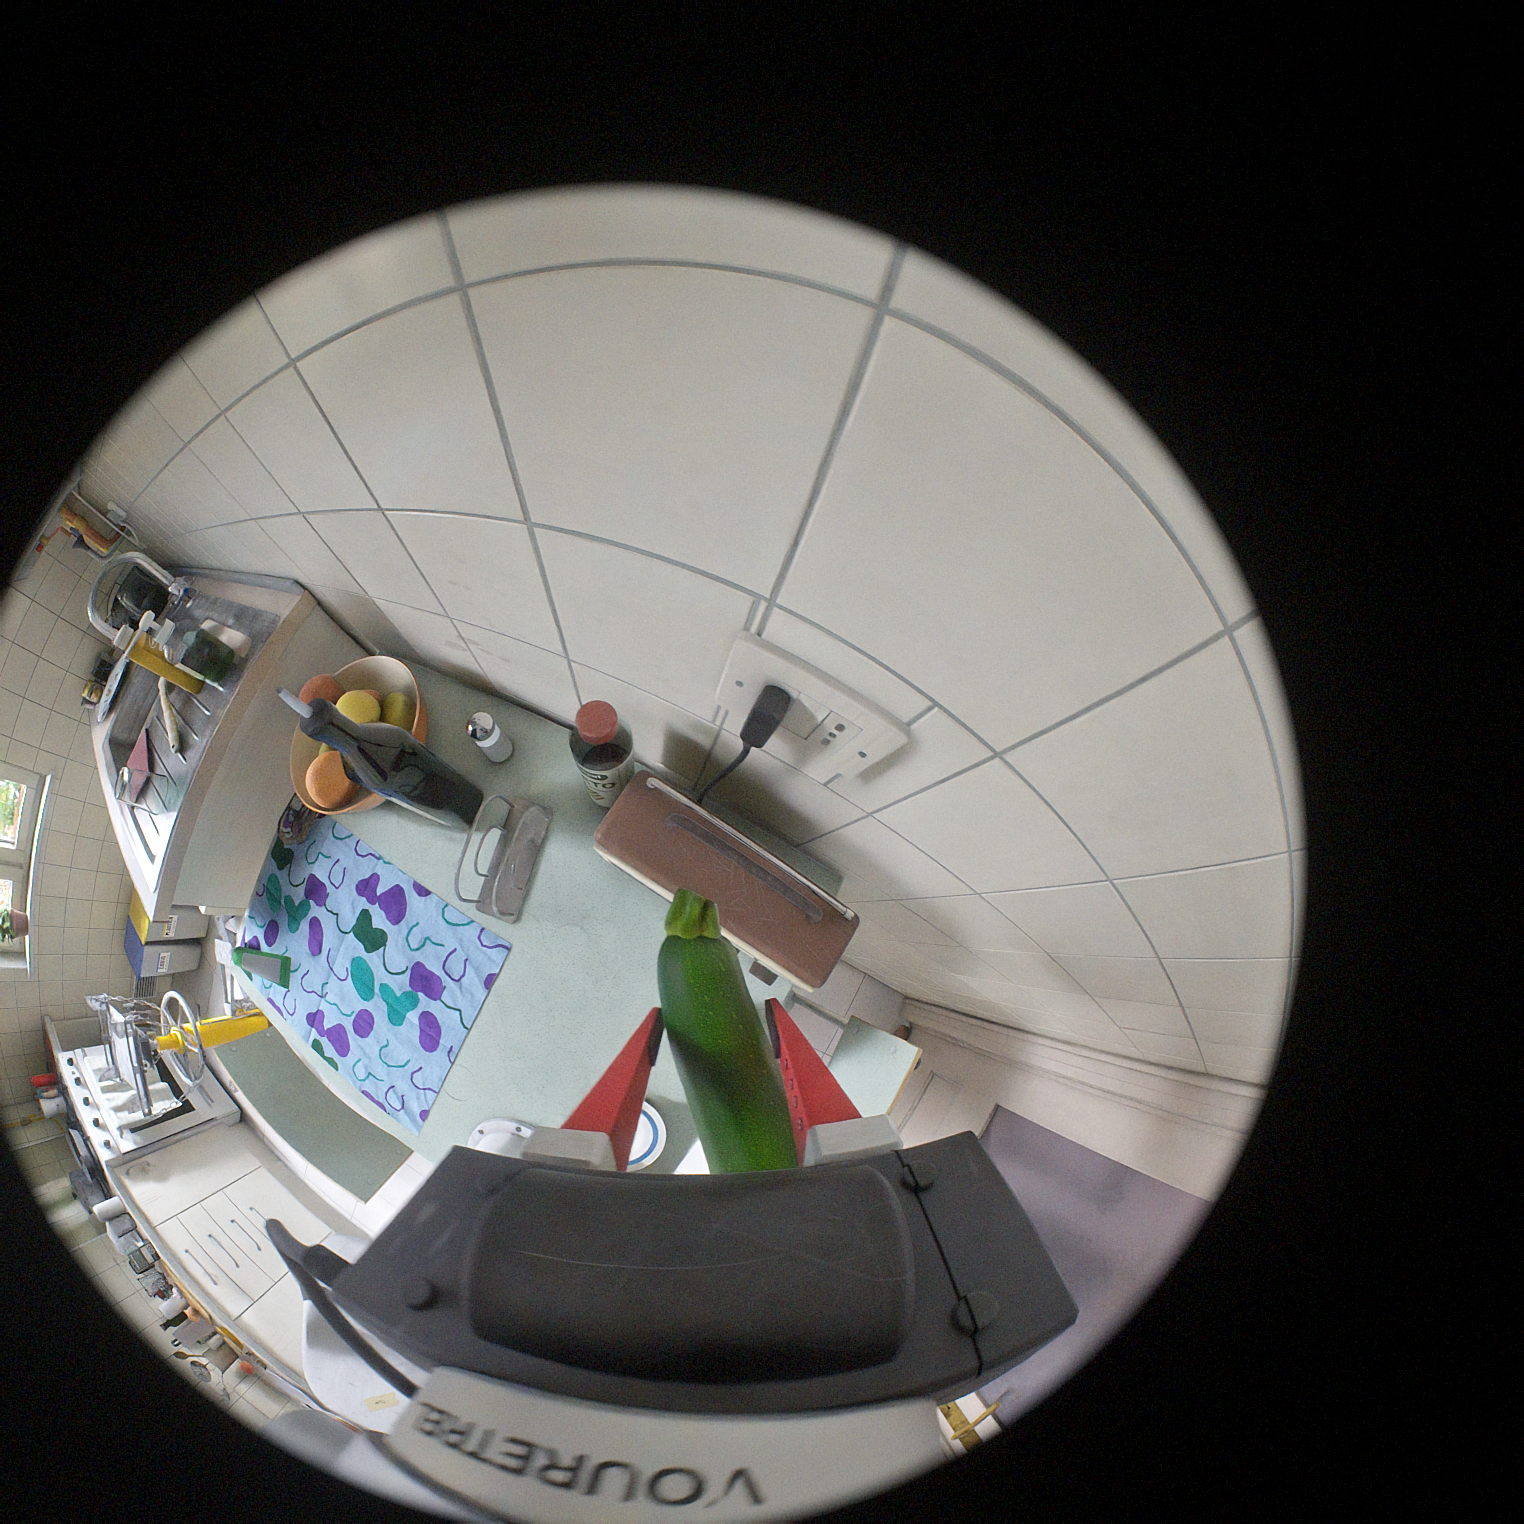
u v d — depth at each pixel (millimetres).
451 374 78
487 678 474
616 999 455
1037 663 95
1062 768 123
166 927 994
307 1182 1096
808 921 317
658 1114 419
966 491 60
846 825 351
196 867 413
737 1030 131
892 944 642
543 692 435
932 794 225
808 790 332
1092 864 148
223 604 407
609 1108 91
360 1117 522
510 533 193
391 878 481
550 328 54
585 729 294
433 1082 446
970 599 96
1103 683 73
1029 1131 476
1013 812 178
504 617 304
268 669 408
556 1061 448
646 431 99
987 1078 691
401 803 341
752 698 242
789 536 124
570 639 297
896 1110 954
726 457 99
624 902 469
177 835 359
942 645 126
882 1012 1139
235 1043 443
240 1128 1072
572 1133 77
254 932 480
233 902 517
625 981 457
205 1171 691
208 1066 1170
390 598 345
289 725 503
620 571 195
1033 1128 470
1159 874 97
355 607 406
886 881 409
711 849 331
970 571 86
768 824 466
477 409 100
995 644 105
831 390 54
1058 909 212
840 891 544
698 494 123
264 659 392
